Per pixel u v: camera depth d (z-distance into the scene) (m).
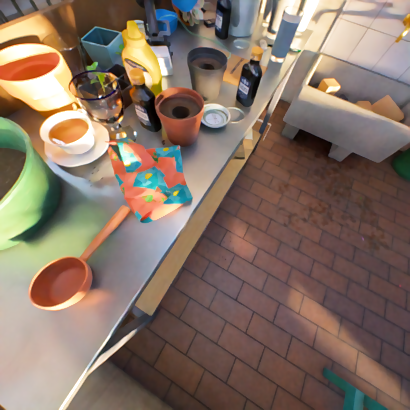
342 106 1.188
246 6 0.658
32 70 0.425
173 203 0.385
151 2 0.546
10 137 0.350
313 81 1.559
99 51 0.504
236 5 0.593
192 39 0.702
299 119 1.397
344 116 1.228
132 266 0.345
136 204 0.374
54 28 0.467
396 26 1.139
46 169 0.350
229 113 0.510
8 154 0.362
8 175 0.343
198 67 0.499
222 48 0.692
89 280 0.300
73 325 0.300
